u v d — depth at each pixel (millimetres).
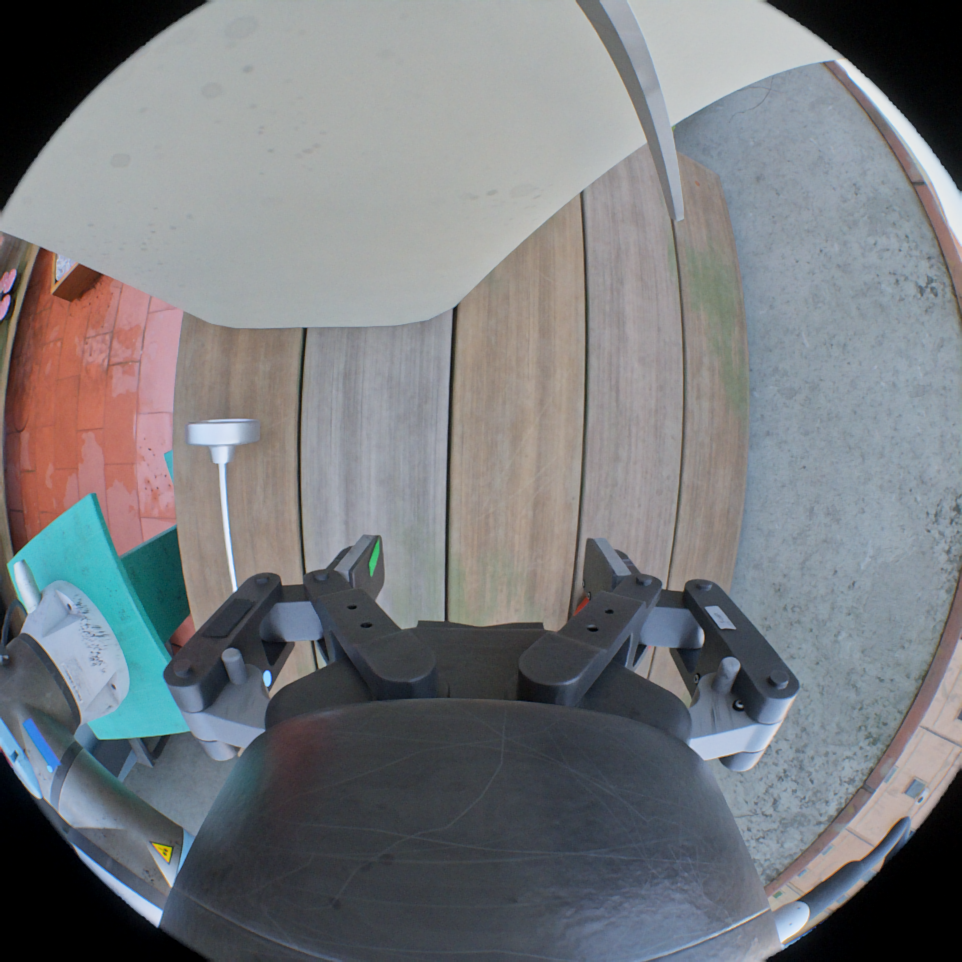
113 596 205
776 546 361
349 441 270
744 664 68
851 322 242
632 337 318
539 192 92
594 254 300
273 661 97
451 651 83
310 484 265
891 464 216
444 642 86
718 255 338
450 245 128
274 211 82
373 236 111
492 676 75
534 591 321
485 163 72
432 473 288
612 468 326
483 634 90
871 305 211
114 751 366
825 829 154
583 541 327
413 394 277
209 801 558
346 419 267
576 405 311
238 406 244
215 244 93
